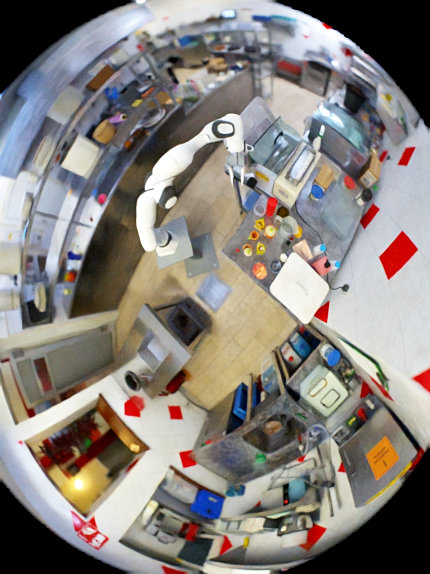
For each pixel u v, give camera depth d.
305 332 1.473
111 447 2.198
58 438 0.578
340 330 0.502
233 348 1.863
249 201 1.449
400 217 0.250
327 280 0.800
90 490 0.880
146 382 1.277
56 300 1.500
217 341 1.923
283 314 1.666
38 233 1.987
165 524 0.405
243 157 0.573
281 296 0.816
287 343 1.519
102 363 2.090
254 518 0.282
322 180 0.710
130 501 0.436
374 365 0.243
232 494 0.774
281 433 1.040
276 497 0.453
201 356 1.997
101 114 1.497
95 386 1.202
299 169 0.647
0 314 0.591
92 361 1.885
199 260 1.944
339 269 0.794
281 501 0.387
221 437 1.116
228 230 1.830
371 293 0.389
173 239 1.165
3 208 0.844
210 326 1.852
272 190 0.815
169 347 1.172
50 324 1.212
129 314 2.358
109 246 1.535
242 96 1.183
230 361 1.879
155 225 1.992
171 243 1.156
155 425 1.320
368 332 0.324
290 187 0.681
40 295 1.052
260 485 0.728
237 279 1.822
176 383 1.823
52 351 1.217
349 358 0.659
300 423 0.945
